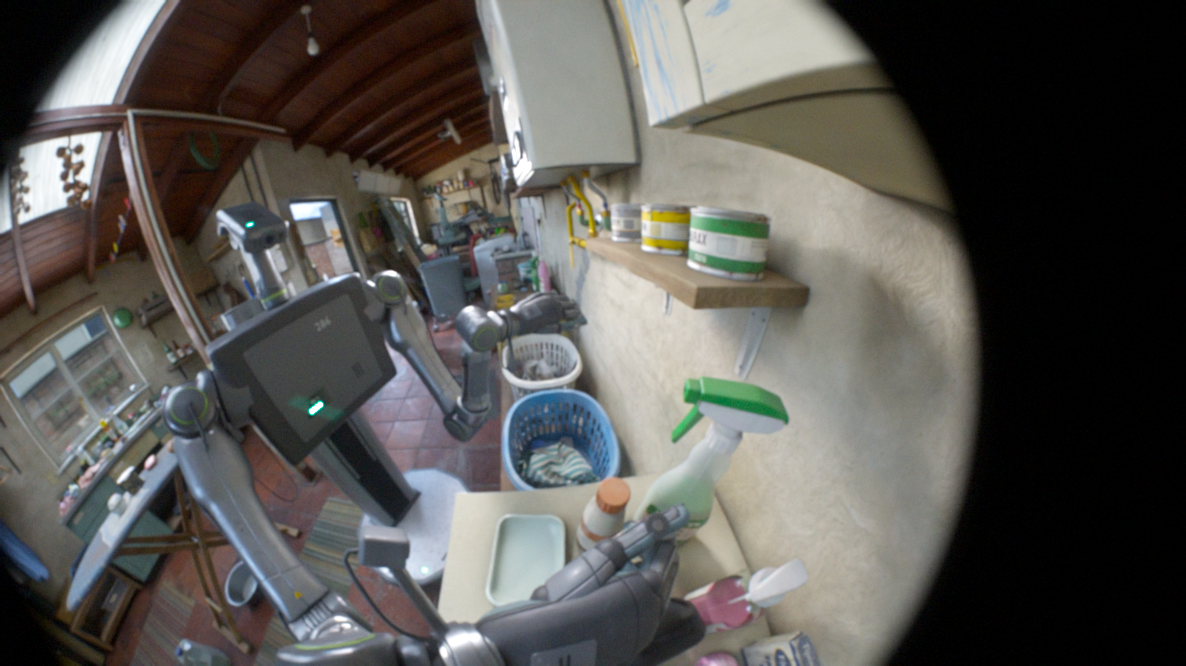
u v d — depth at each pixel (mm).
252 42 461
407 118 2411
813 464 125
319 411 486
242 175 1477
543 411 929
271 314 383
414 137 2982
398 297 634
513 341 1264
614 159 372
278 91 994
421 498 1090
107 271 819
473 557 326
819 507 106
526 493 401
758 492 203
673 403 444
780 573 76
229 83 593
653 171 341
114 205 606
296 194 1886
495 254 2450
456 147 4338
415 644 93
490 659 87
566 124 348
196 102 582
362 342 564
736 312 245
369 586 949
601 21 199
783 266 152
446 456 1601
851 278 75
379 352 613
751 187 159
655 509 242
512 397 1271
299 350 435
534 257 1544
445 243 3898
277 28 447
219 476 265
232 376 330
